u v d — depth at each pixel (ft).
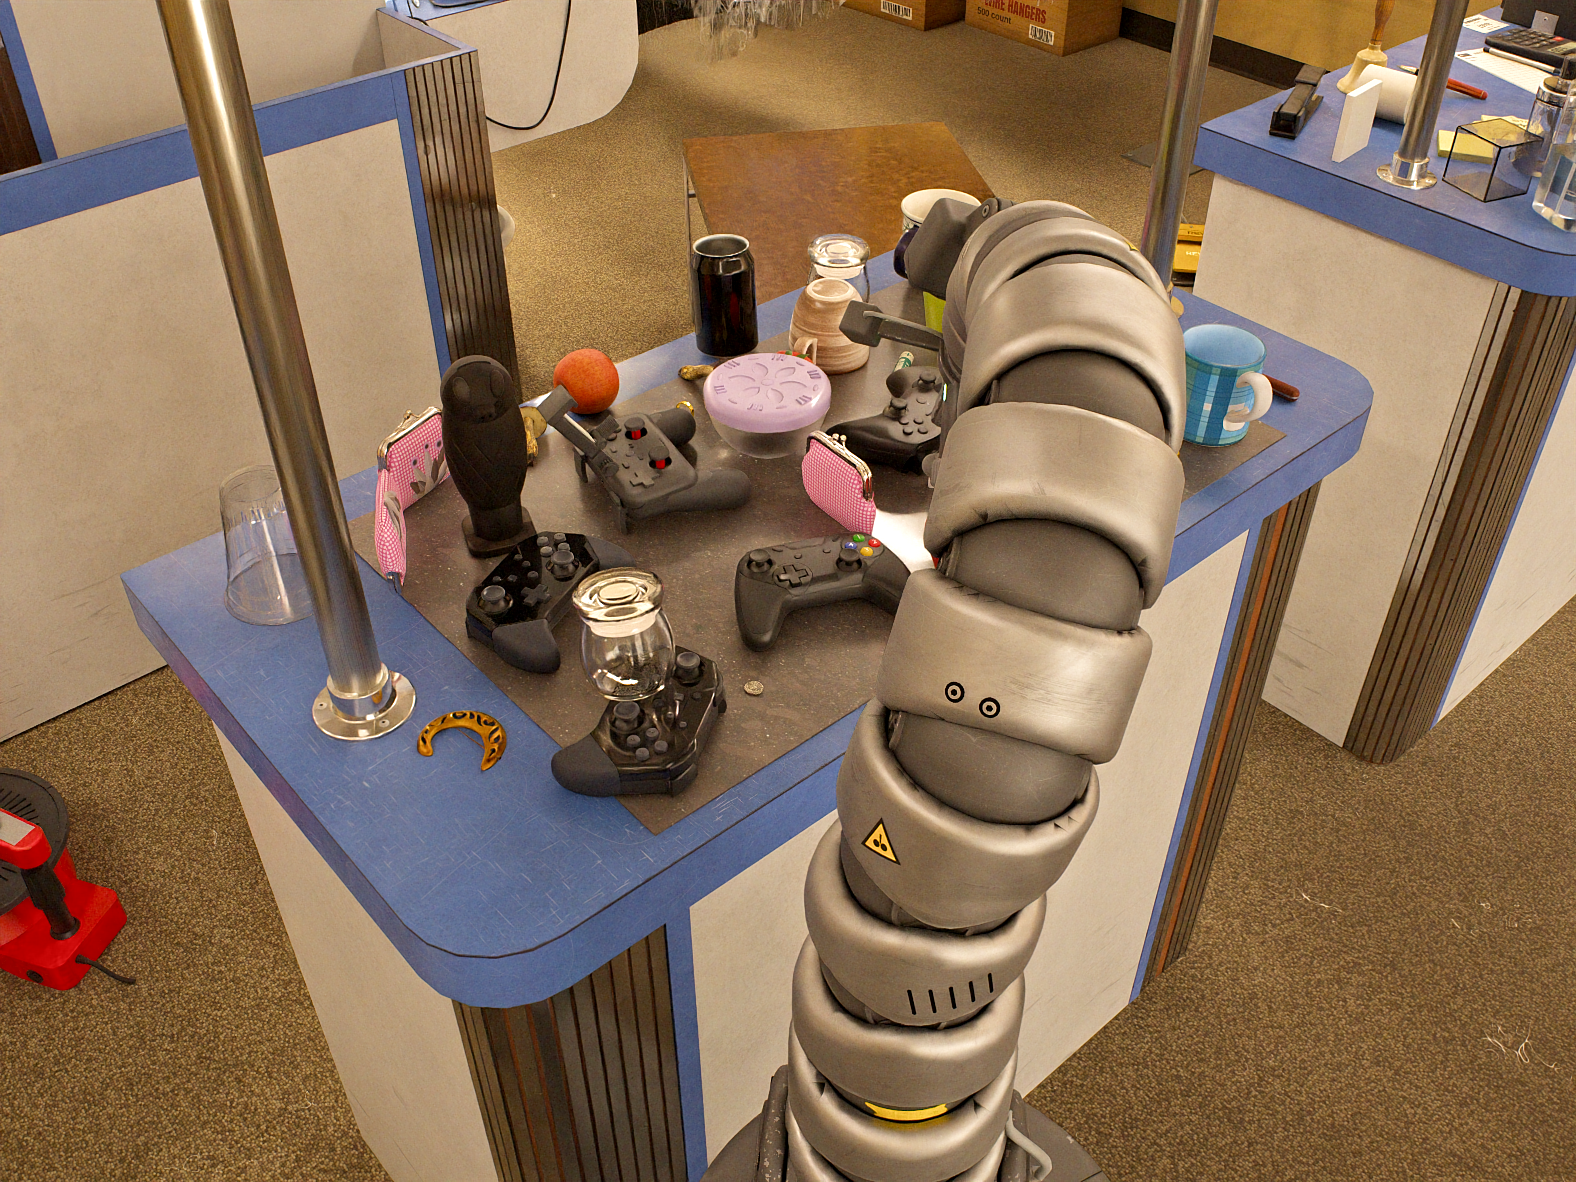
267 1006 6.471
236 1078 6.183
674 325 11.328
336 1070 6.221
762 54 16.187
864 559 3.919
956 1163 2.367
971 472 1.896
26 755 7.680
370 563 4.095
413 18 8.408
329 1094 6.130
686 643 3.833
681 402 4.639
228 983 6.564
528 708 3.639
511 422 3.923
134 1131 5.978
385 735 3.569
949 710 1.857
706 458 4.508
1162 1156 5.919
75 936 6.542
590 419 4.681
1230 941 6.767
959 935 2.046
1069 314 1.956
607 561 3.944
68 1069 6.202
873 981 2.091
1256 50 15.501
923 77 15.631
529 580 3.858
